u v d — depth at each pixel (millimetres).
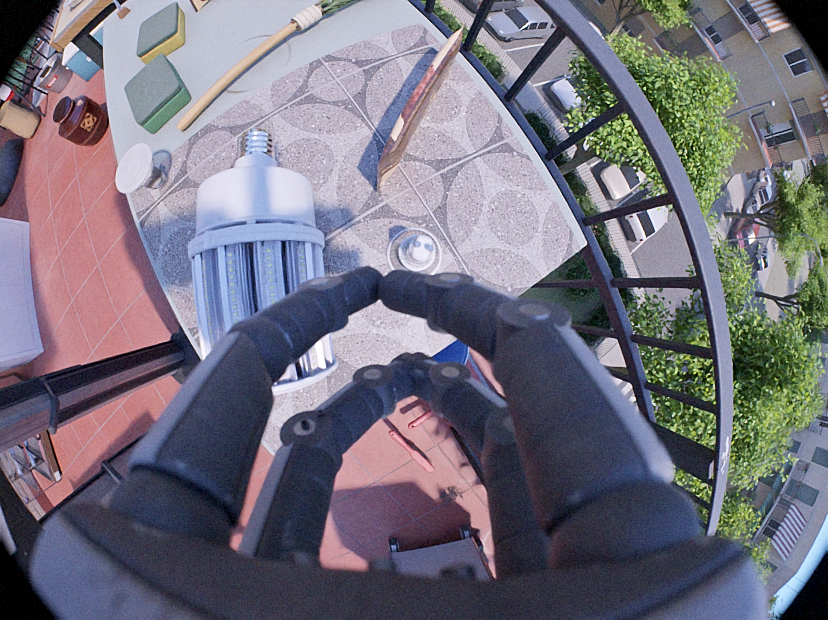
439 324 90
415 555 1090
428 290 88
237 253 143
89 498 227
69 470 842
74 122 547
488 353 69
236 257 145
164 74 170
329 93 233
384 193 251
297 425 81
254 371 51
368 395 97
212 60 205
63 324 834
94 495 241
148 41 154
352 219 248
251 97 220
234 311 148
